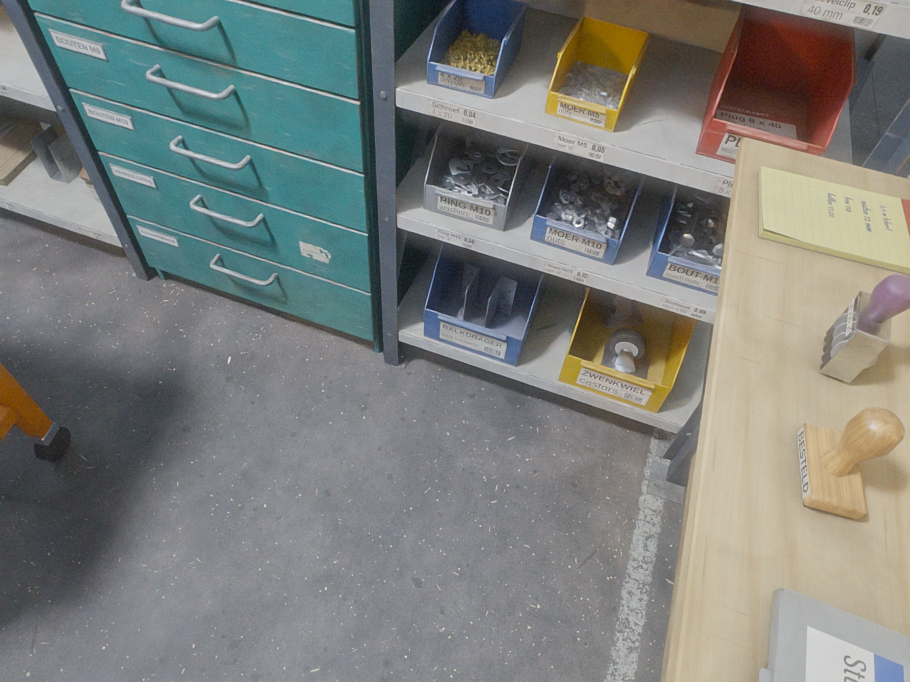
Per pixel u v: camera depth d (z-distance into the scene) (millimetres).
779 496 417
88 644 1055
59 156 1516
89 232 1483
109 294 1522
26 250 1590
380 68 891
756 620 366
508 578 1177
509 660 1090
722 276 560
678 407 1289
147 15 912
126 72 1063
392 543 1200
